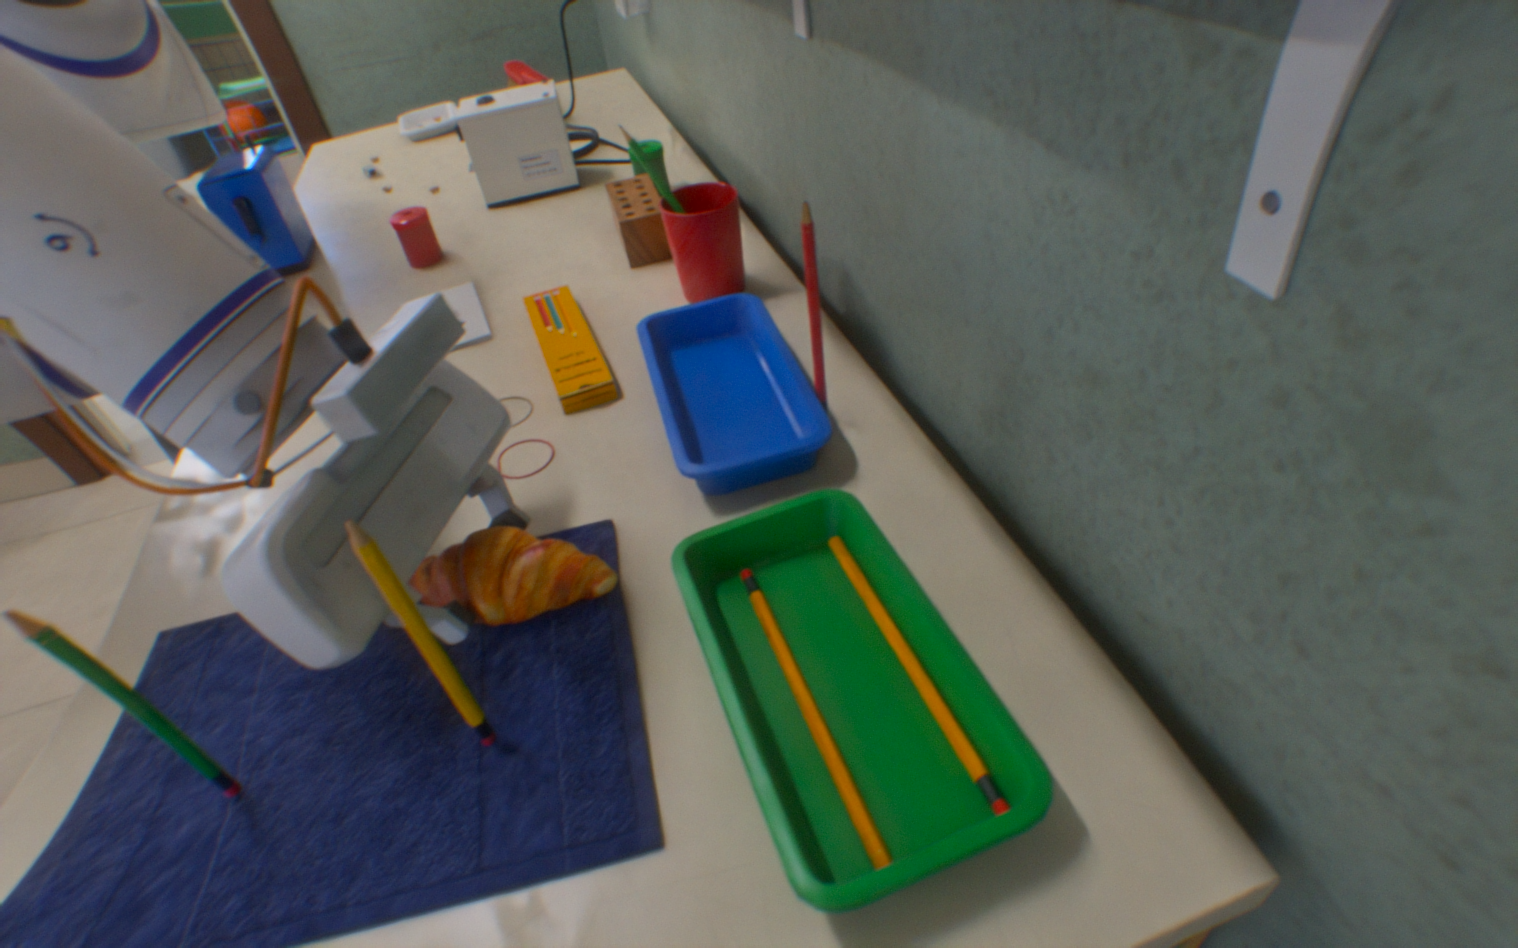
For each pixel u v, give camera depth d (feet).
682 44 3.388
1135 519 1.270
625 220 2.592
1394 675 0.864
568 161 3.233
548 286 2.673
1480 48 0.652
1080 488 1.401
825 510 1.575
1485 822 0.836
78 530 6.206
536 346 2.380
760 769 1.147
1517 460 0.693
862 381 2.036
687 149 3.526
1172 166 0.968
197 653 1.593
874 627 1.435
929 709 1.299
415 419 1.523
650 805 1.235
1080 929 1.036
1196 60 0.879
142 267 1.120
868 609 1.467
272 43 5.272
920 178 1.641
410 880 1.188
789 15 2.074
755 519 1.537
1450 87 0.667
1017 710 1.292
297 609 1.197
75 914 1.223
